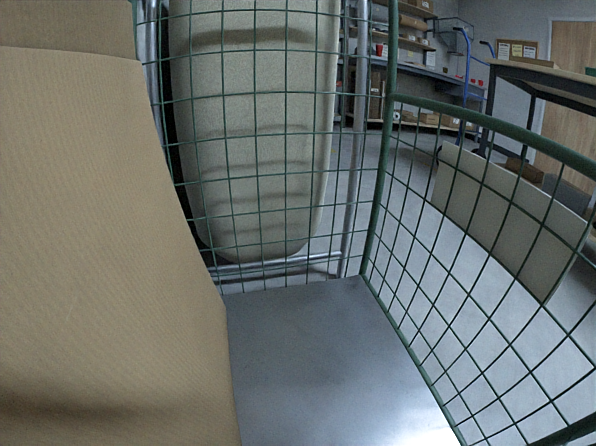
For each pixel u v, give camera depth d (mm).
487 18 2091
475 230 296
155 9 302
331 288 617
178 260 335
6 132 65
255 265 645
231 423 295
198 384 252
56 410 58
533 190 194
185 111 475
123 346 144
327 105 541
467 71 1255
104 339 125
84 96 145
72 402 71
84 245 135
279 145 544
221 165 539
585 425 74
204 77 436
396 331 492
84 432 67
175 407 177
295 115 520
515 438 246
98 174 168
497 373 406
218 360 365
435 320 590
